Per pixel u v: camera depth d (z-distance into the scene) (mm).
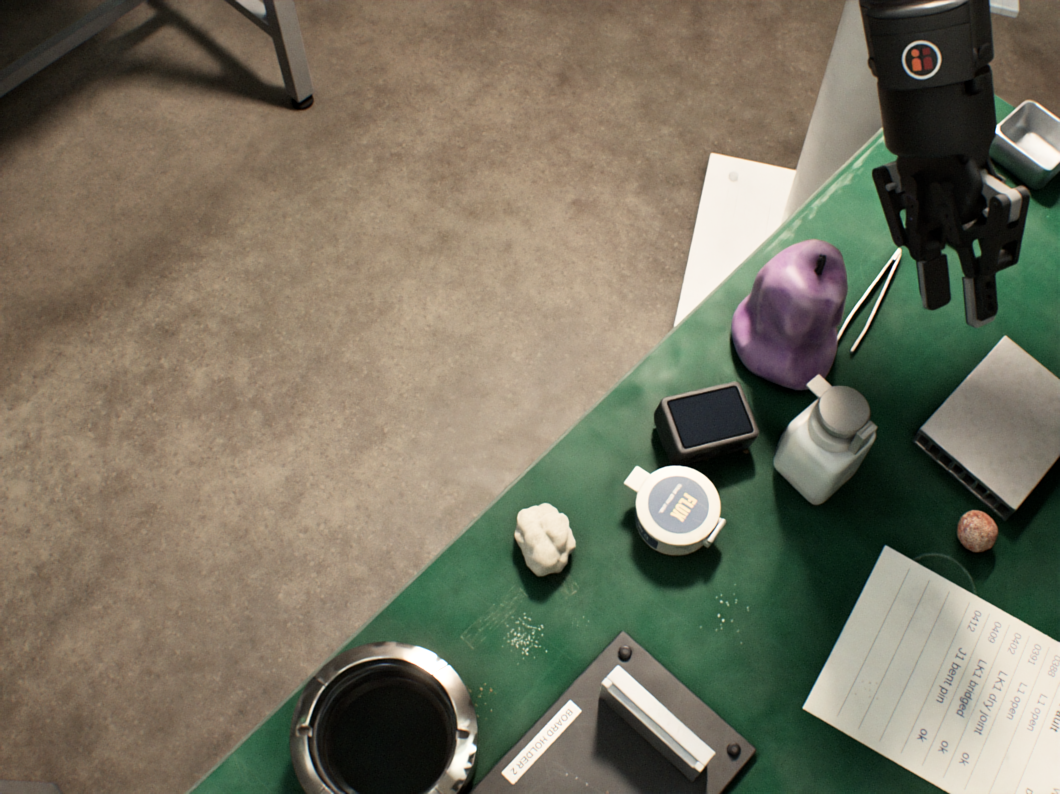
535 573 795
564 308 1833
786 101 2099
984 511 850
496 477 1672
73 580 1552
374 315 1810
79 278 1823
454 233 1902
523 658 776
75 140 1981
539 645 782
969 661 787
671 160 2008
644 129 2044
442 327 1804
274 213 1909
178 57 2098
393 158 1983
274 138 1997
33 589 1541
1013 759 750
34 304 1792
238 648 1517
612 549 822
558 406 1739
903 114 667
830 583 815
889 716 764
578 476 851
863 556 827
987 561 828
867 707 767
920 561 826
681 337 919
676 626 793
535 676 770
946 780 742
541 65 2118
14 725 1438
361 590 1571
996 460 846
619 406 884
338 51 2118
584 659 778
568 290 1852
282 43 1879
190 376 1736
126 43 2116
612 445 866
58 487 1626
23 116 2009
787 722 760
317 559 1592
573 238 1907
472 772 713
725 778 731
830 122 1519
